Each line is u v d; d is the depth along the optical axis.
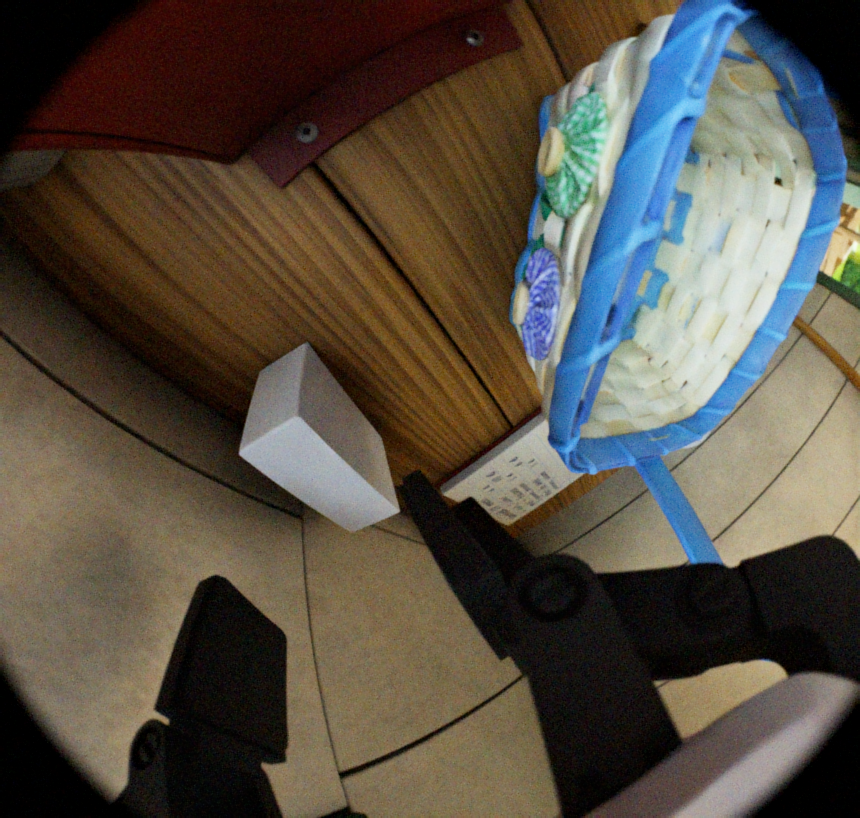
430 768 0.108
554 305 0.093
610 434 0.140
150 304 0.108
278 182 0.098
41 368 0.064
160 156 0.069
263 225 0.110
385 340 0.173
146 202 0.079
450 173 0.121
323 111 0.083
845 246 0.642
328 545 0.190
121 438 0.096
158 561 0.085
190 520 0.112
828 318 0.366
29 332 0.058
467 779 0.114
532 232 0.135
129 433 0.105
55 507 0.053
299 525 0.178
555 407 0.101
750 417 0.447
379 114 0.093
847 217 0.523
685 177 0.115
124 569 0.069
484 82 0.091
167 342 0.124
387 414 0.210
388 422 0.216
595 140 0.056
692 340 0.152
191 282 0.112
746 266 0.105
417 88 0.086
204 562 0.106
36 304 0.063
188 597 0.088
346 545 0.206
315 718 0.092
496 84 0.093
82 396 0.083
